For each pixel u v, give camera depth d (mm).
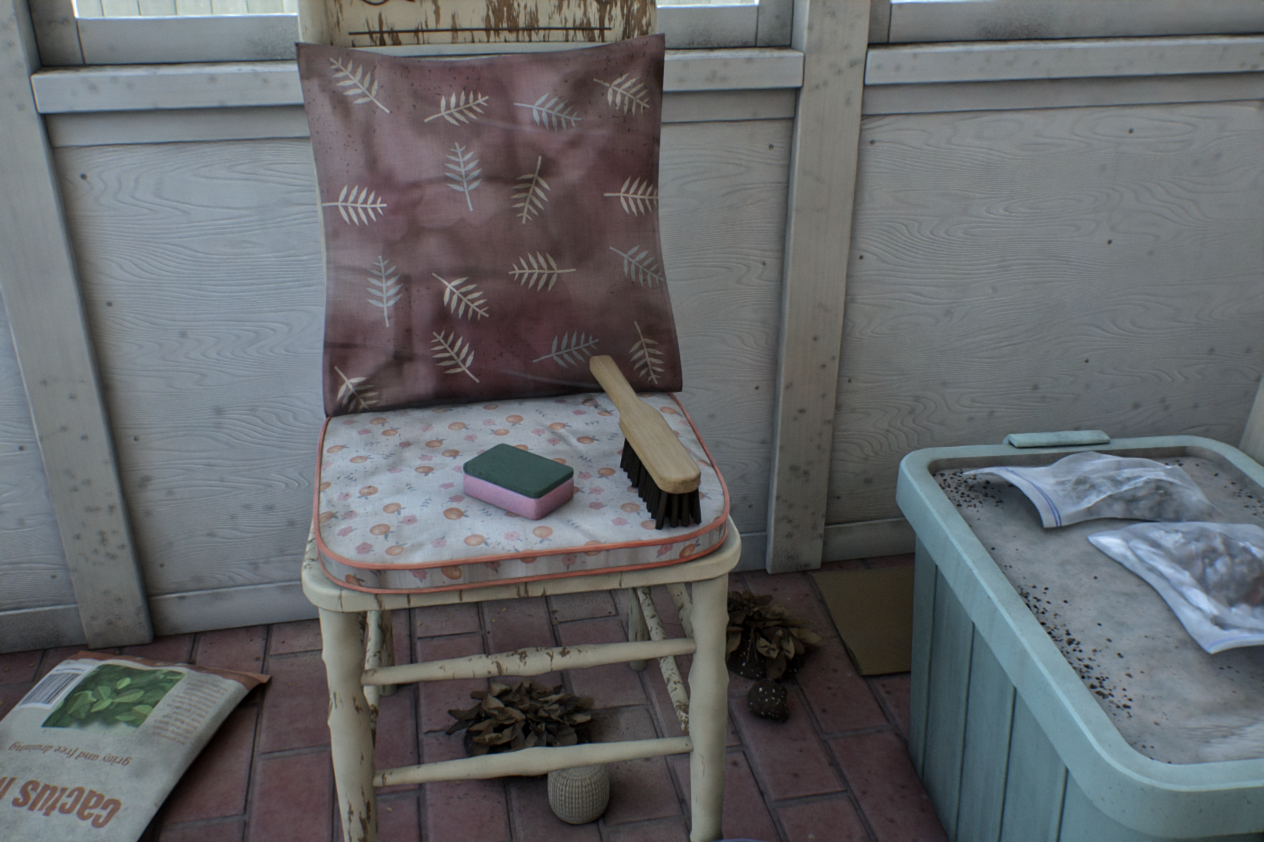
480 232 1259
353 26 1318
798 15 1581
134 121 1461
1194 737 988
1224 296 1909
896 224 1737
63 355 1552
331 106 1282
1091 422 1966
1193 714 1015
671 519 1126
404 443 1278
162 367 1611
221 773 1525
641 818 1459
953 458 1428
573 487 1166
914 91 1645
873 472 1922
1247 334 1951
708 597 1192
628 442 1213
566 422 1317
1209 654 1085
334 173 1292
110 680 1600
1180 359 1946
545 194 1278
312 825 1447
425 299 1285
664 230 1669
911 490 1366
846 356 1817
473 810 1470
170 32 1457
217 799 1484
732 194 1666
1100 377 1930
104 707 1547
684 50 1584
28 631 1736
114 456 1637
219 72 1435
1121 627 1124
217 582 1771
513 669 1195
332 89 1287
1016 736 1172
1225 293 1907
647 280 1361
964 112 1682
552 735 1540
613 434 1295
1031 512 1322
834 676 1708
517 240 1268
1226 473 1417
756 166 1655
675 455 1136
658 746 1275
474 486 1155
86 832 1390
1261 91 1753
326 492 1185
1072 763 994
